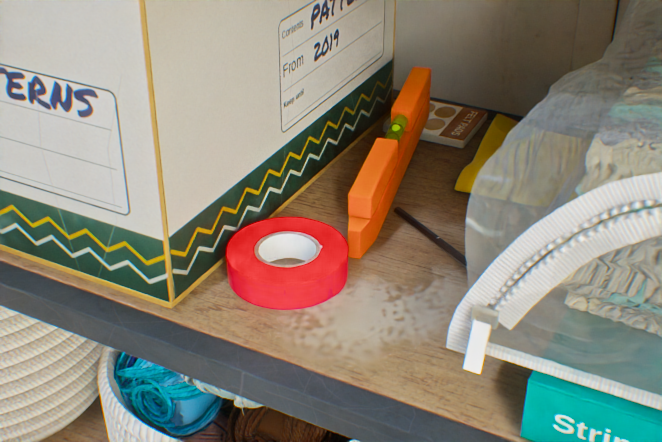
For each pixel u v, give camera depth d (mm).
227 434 792
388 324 577
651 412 453
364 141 781
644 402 453
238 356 553
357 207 632
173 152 550
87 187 574
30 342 806
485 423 507
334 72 708
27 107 566
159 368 728
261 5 595
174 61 529
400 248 648
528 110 849
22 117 573
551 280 440
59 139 566
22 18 534
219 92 577
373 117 794
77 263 613
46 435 885
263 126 635
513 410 515
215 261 623
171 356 565
